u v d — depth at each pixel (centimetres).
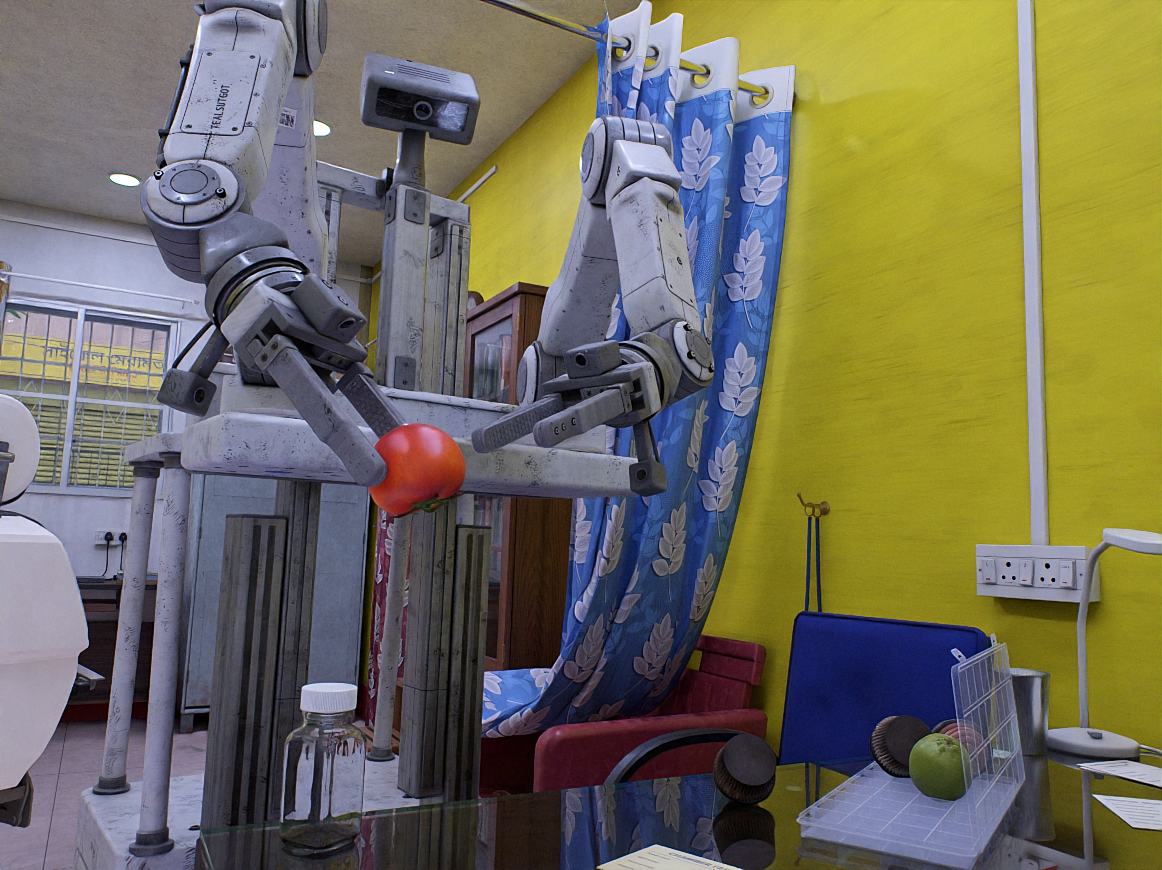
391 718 160.4
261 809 106.6
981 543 159.7
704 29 254.3
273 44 67.5
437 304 128.8
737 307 211.4
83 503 480.2
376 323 550.5
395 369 115.4
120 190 457.1
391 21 299.8
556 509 267.9
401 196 118.1
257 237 56.6
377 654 411.4
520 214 362.4
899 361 180.1
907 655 148.4
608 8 288.3
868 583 182.1
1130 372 138.9
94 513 482.3
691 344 76.4
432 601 122.2
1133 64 142.9
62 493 474.7
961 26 173.9
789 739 168.2
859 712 155.8
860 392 188.8
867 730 152.7
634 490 72.3
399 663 408.6
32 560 181.4
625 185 87.2
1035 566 145.6
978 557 155.2
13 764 187.3
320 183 117.4
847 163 198.4
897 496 177.5
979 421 162.3
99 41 318.5
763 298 210.7
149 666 485.6
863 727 153.8
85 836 126.4
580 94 322.6
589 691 202.9
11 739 186.1
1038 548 145.5
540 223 343.9
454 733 122.6
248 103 63.7
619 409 64.4
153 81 345.4
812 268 205.4
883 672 152.0
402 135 120.3
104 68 337.0
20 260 476.2
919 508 172.5
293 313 53.2
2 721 183.9
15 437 183.7
